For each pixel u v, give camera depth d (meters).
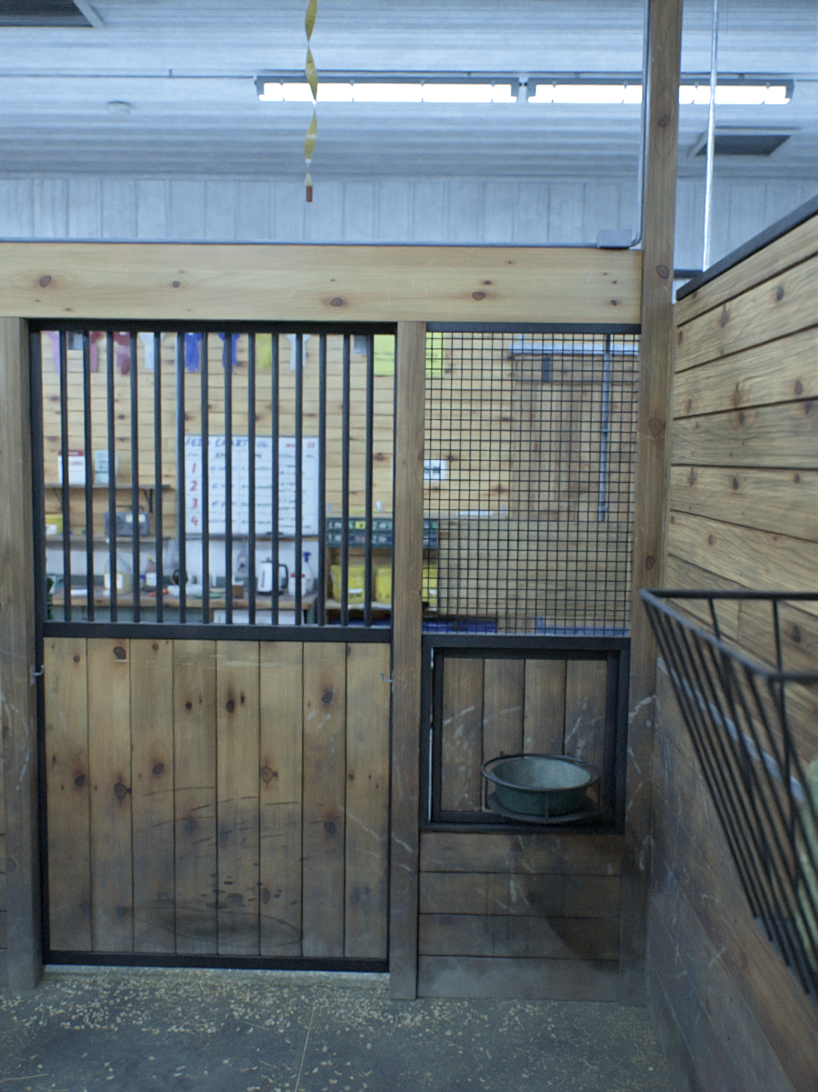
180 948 3.590
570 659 3.396
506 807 3.171
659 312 3.242
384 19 4.404
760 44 4.614
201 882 3.566
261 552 7.049
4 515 3.351
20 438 3.326
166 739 3.520
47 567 7.093
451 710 3.425
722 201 6.759
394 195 6.803
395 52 4.762
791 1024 2.071
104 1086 2.983
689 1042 2.868
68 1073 3.043
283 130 5.940
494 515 6.674
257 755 3.518
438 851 3.447
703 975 2.736
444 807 3.457
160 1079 3.020
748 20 4.356
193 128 5.924
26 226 6.877
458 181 6.762
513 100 5.010
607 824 3.445
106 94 5.381
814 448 2.009
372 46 4.680
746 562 2.432
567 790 3.056
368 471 3.423
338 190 6.806
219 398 6.959
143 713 3.513
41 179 6.842
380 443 6.963
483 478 6.970
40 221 6.871
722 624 2.625
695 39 4.569
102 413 6.987
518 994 3.489
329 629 3.464
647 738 3.373
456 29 4.455
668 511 3.250
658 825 3.300
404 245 3.290
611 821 3.444
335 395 6.940
